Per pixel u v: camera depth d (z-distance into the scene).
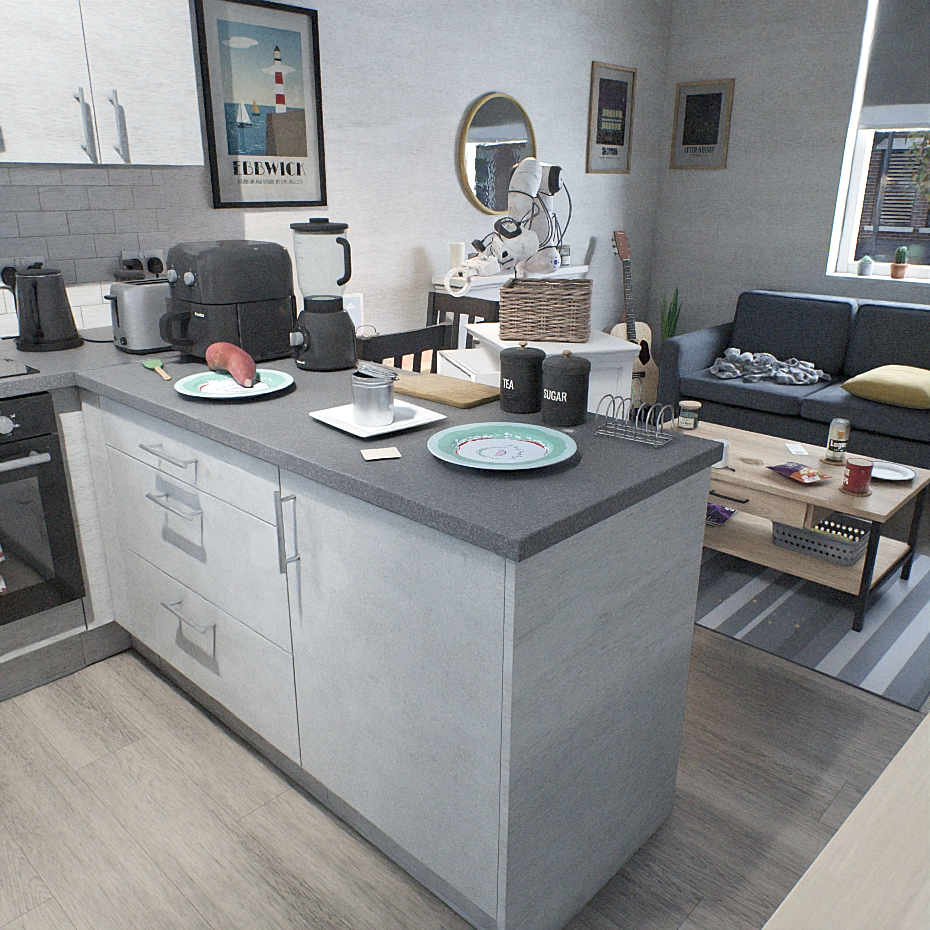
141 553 2.128
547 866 1.474
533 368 1.708
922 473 2.823
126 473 2.069
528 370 1.706
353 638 1.523
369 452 1.469
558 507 1.244
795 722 2.196
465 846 1.436
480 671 1.291
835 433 2.881
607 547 1.361
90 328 2.695
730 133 4.644
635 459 1.460
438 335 2.748
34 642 2.228
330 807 1.881
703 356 4.404
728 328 4.606
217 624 1.915
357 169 3.351
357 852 1.764
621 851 1.708
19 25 2.079
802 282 4.568
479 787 1.366
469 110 3.730
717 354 4.524
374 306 3.588
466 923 1.597
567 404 1.632
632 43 4.505
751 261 4.738
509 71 3.859
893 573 2.787
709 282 4.947
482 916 1.566
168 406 1.781
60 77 2.175
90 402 2.119
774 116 4.457
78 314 2.663
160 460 1.913
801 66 4.303
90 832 1.813
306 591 1.599
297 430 1.616
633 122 4.652
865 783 1.974
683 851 1.771
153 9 2.307
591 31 4.227
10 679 2.269
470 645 1.292
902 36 4.011
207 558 1.867
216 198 2.910
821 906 0.552
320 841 1.792
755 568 3.054
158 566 2.072
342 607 1.523
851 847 0.601
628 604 1.466
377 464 1.426
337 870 1.717
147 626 2.223
